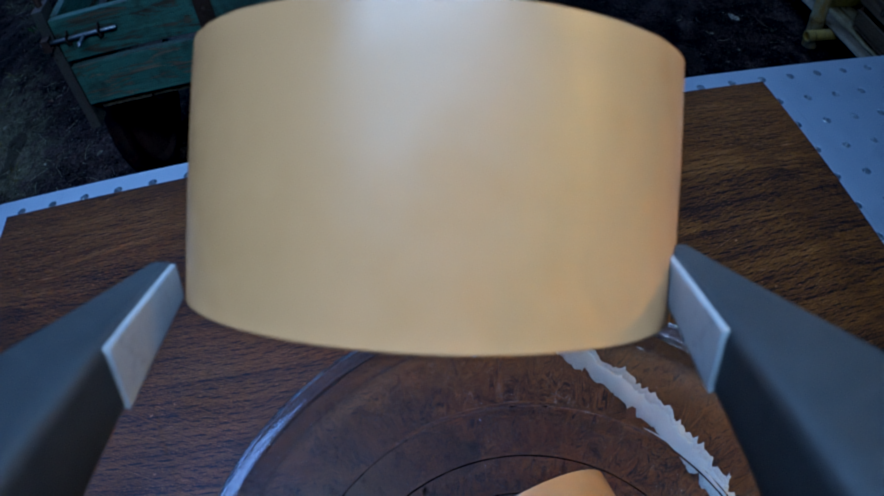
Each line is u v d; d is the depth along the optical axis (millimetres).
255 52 91
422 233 86
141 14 1138
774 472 73
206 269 102
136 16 1139
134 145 1584
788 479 70
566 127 88
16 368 82
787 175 731
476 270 87
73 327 93
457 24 83
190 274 109
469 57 84
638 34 94
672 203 108
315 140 87
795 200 705
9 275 722
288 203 89
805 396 72
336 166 87
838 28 1971
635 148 95
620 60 92
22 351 87
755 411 79
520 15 84
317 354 626
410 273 86
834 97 820
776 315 90
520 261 88
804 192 712
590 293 93
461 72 84
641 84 95
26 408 74
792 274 641
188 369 624
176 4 1138
